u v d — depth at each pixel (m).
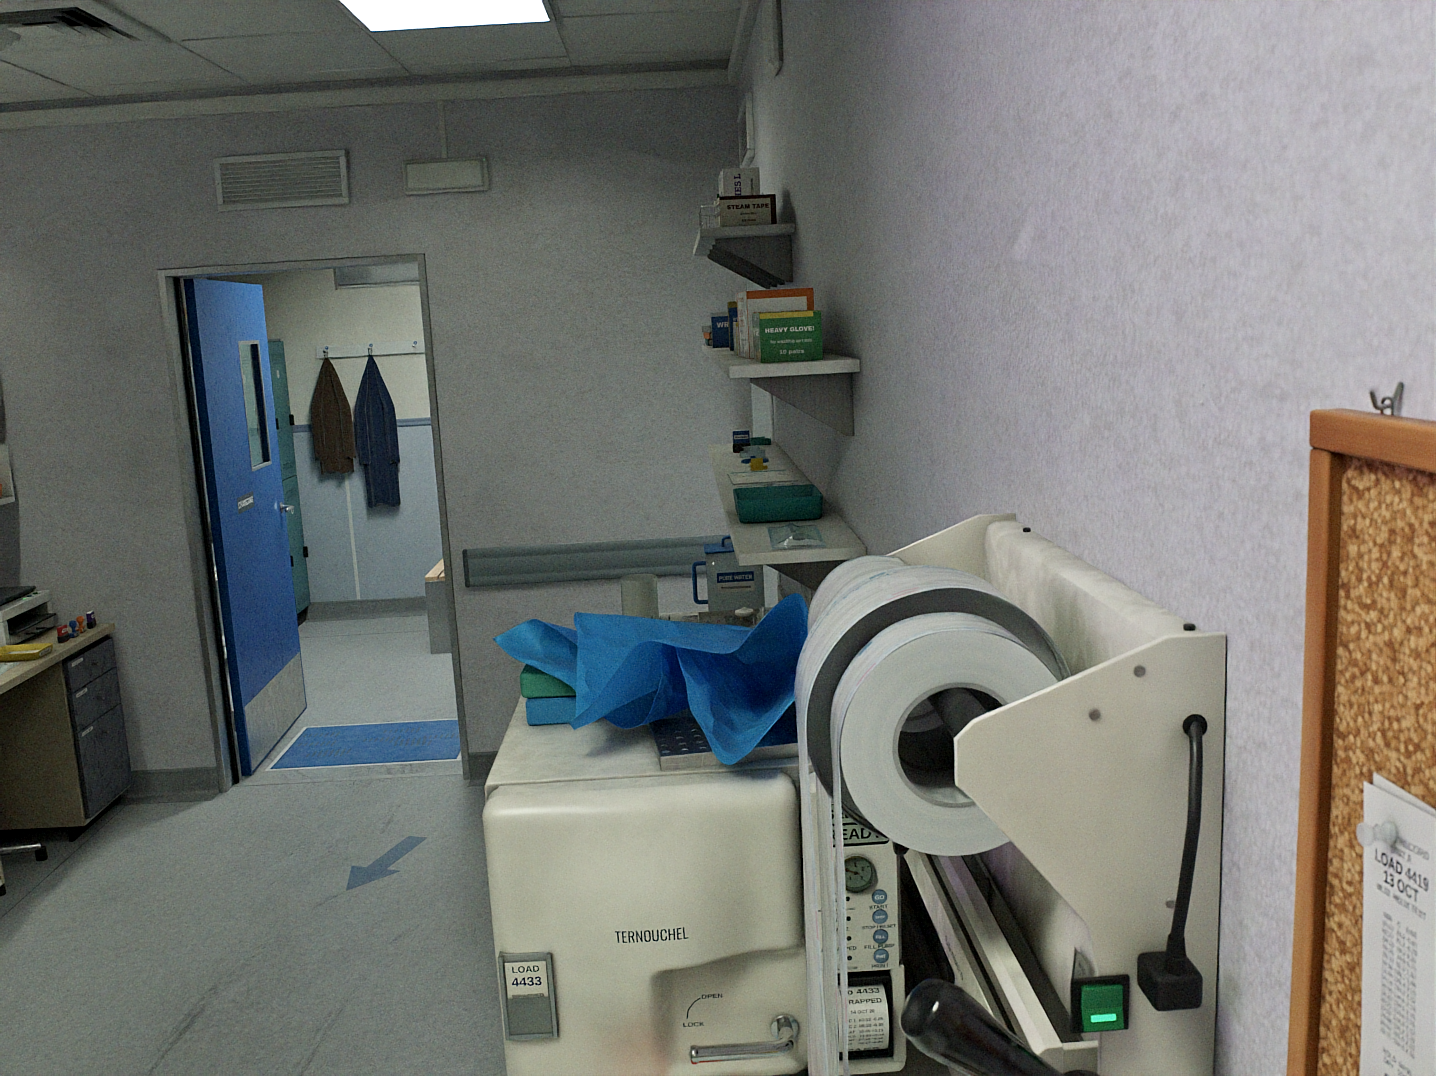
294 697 6.060
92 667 4.804
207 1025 3.376
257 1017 3.408
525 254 4.846
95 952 3.816
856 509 2.166
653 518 5.031
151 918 4.035
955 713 0.756
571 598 5.074
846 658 0.855
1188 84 0.698
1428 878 0.485
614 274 4.869
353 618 8.254
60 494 4.942
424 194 4.798
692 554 5.037
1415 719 0.493
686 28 4.194
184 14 3.611
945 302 1.365
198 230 4.793
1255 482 0.648
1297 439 0.600
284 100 4.691
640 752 1.492
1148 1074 0.734
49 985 3.622
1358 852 0.542
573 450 4.976
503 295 4.869
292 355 8.021
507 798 1.378
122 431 4.909
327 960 3.712
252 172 4.751
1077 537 0.952
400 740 5.705
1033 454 1.059
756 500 2.332
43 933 3.955
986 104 1.140
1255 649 0.658
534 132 4.772
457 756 5.456
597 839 1.360
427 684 6.612
